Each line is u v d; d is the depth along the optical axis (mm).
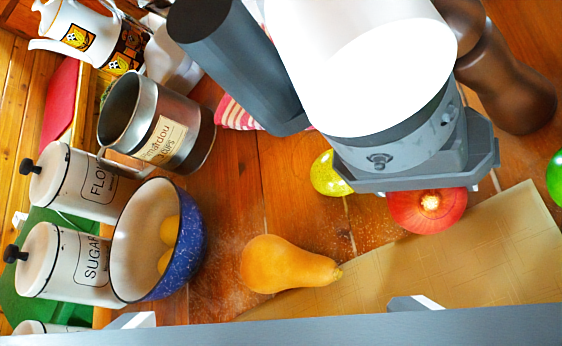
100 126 797
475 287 438
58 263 743
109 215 890
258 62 237
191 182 816
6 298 1485
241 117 735
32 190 848
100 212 878
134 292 734
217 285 690
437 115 281
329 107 202
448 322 57
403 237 505
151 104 730
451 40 192
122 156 1031
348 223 561
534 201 425
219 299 678
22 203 2728
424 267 478
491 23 362
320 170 524
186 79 889
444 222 429
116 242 775
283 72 256
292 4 201
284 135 291
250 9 850
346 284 536
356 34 178
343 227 564
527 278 410
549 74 450
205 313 690
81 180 837
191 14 220
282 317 586
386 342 52
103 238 830
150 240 798
